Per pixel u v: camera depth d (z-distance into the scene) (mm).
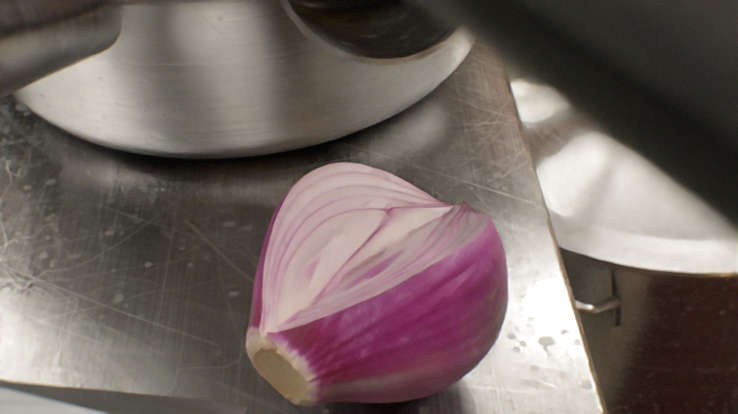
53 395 134
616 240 928
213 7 328
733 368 974
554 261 354
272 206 384
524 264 354
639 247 920
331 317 264
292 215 290
